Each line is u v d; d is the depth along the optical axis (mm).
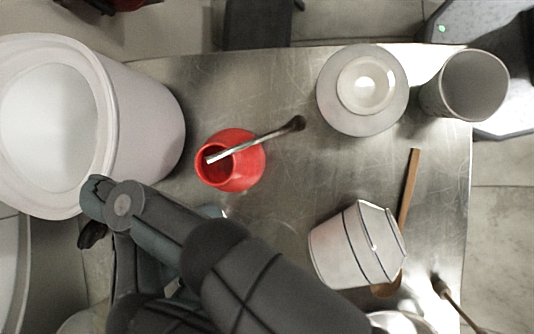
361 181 410
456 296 393
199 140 449
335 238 339
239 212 444
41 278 422
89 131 425
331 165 416
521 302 1168
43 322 433
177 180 459
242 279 73
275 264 78
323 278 342
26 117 318
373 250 307
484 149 1157
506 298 1175
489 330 1196
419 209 398
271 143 429
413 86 390
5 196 288
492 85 291
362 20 1221
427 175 393
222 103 439
